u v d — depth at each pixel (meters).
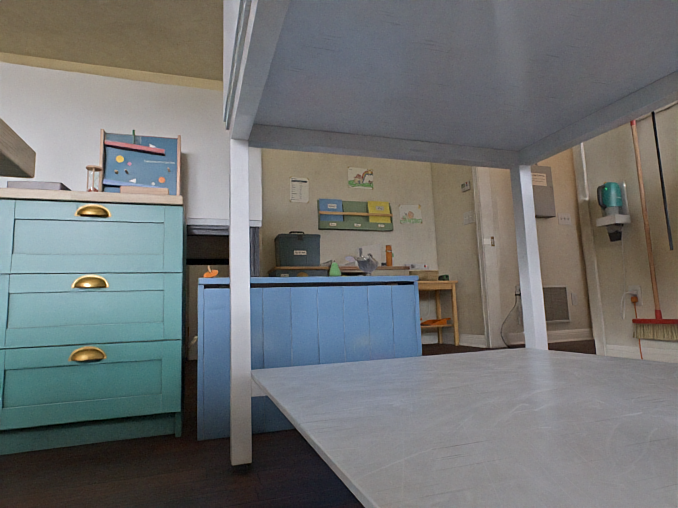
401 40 0.820
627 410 0.570
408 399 0.688
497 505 0.315
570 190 4.362
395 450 0.445
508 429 0.503
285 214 4.121
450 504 0.319
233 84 0.956
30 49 3.523
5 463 1.172
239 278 1.093
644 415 0.543
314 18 0.749
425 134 1.275
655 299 2.314
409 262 4.469
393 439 0.482
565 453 0.417
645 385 0.728
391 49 0.847
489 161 1.399
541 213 4.083
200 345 1.345
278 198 4.121
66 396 1.271
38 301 1.281
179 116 1.918
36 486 1.000
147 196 1.391
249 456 1.043
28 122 1.719
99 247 1.352
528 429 0.500
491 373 0.912
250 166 1.994
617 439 0.454
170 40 3.466
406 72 0.933
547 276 4.120
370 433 0.509
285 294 1.451
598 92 1.054
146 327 1.356
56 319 1.289
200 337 1.348
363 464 0.408
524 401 0.642
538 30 0.804
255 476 1.007
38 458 1.201
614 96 1.078
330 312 1.492
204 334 1.353
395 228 4.471
